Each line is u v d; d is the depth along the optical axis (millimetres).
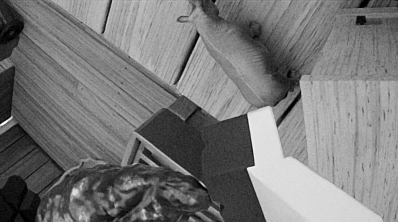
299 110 307
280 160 51
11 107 2102
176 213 58
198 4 254
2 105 1966
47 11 1383
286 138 331
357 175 133
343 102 122
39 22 1458
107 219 59
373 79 111
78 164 1943
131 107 1388
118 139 1560
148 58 376
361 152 127
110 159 1696
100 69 1375
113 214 57
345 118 124
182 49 345
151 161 647
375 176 128
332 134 131
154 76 1228
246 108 339
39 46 1555
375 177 128
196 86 360
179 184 57
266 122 59
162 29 345
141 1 340
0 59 1698
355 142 127
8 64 1859
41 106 1852
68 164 2029
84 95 1535
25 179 1947
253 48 254
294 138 325
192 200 56
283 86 256
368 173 129
